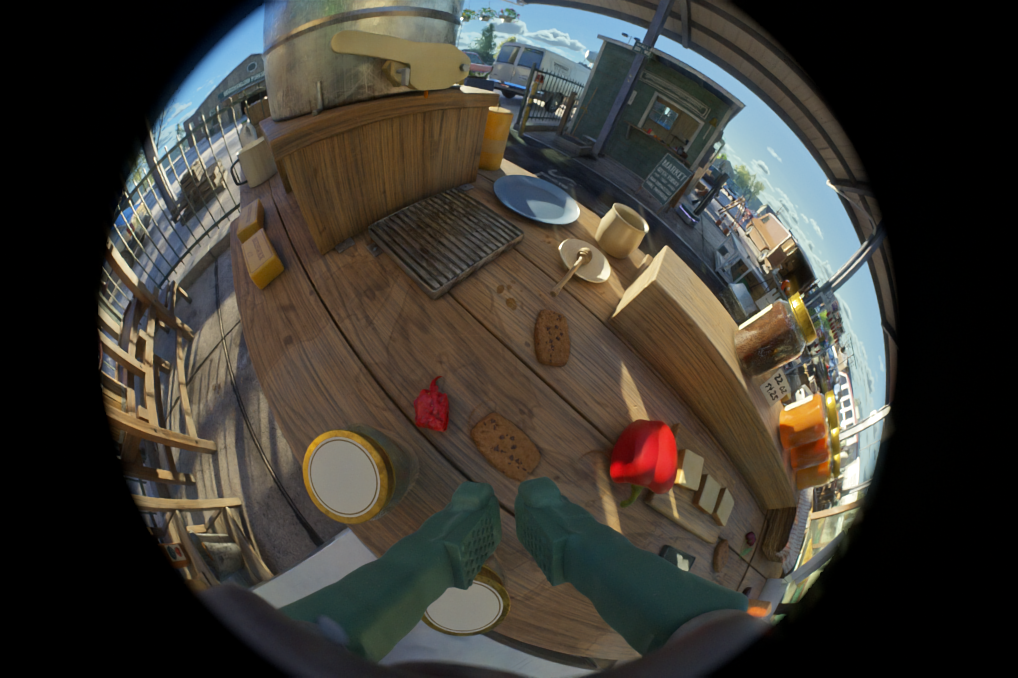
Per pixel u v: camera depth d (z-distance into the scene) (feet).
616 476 0.677
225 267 3.359
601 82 8.149
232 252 0.816
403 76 0.421
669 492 0.698
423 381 0.797
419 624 0.412
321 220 0.807
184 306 2.460
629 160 10.993
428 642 0.358
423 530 0.196
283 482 2.171
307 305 0.817
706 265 8.130
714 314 0.817
